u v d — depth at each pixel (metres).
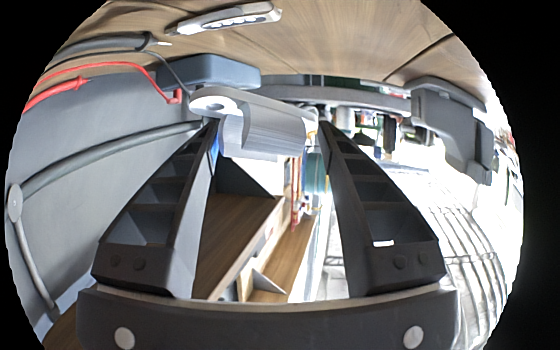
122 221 0.073
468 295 5.199
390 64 0.206
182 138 0.461
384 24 0.093
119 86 0.270
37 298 0.142
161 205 0.075
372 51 0.173
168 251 0.063
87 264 0.261
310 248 2.710
